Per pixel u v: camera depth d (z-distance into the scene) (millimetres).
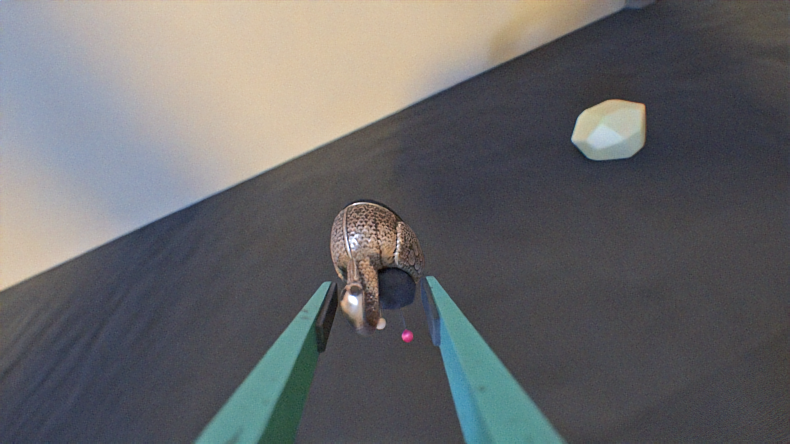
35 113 364
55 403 265
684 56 367
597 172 274
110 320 324
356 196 356
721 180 232
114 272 392
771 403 141
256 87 420
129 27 352
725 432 139
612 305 191
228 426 55
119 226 455
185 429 214
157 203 455
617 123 263
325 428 188
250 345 249
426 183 336
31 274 450
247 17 380
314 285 276
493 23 474
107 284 376
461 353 73
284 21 393
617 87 361
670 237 212
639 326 179
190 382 240
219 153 447
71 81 360
